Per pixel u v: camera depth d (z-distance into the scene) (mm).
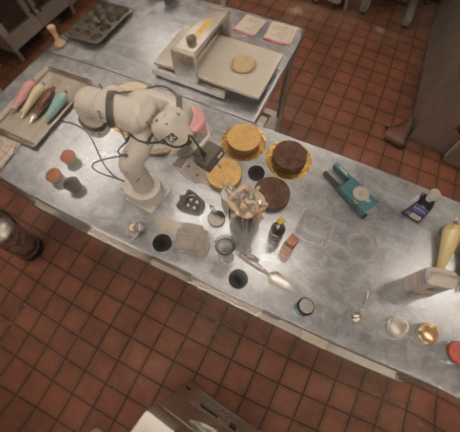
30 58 2895
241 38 1650
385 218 1216
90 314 1910
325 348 1637
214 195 1256
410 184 1280
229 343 1847
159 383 1753
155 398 1719
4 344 1819
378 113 2587
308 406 1704
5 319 1882
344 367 1791
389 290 1099
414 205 1144
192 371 1783
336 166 1276
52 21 3140
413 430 1646
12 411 1681
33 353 1801
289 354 1823
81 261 2051
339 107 2610
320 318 1060
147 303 1941
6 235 1713
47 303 1932
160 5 1786
